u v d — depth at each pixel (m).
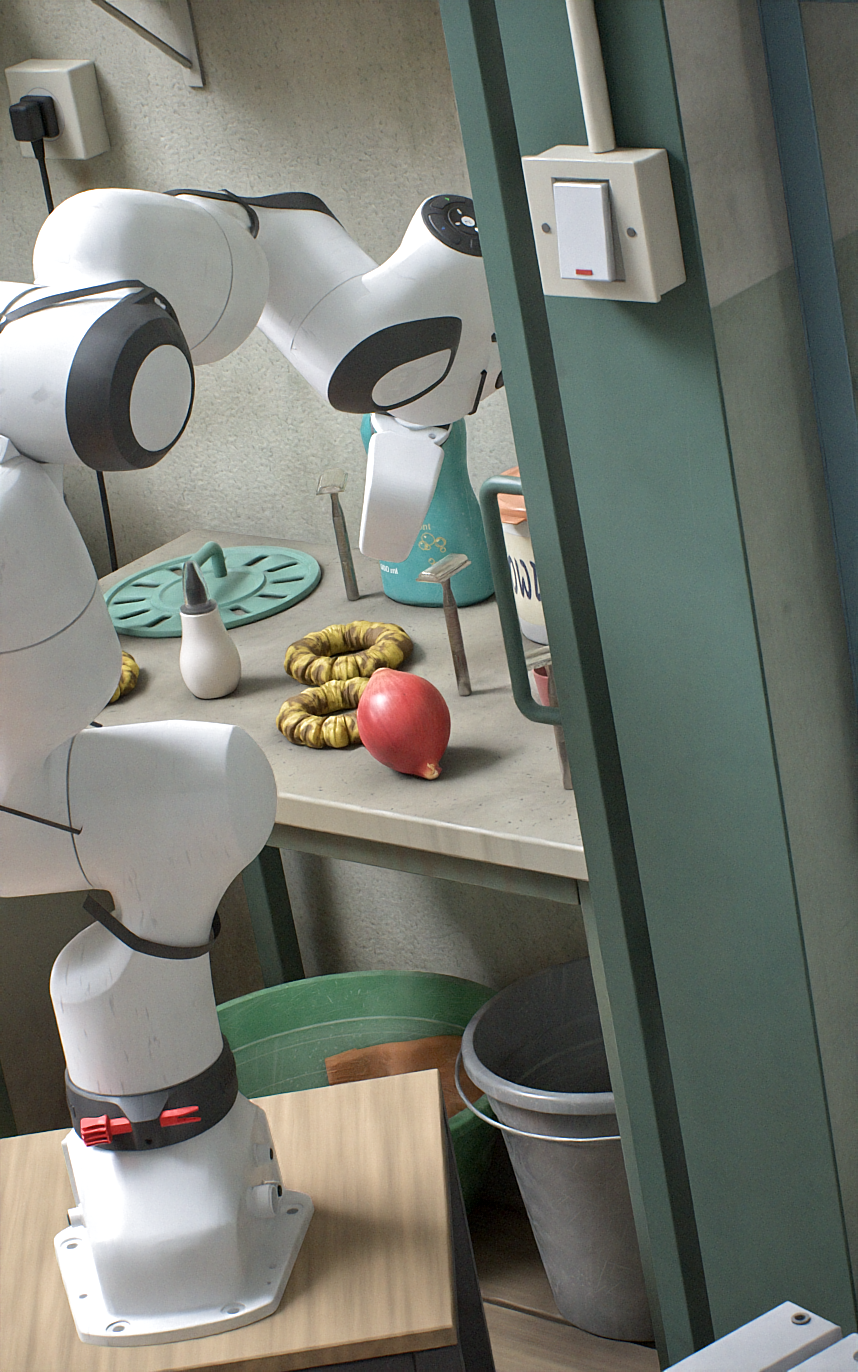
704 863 2.490
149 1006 2.672
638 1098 2.613
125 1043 2.680
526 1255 3.362
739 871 2.472
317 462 3.507
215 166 3.445
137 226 2.530
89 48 3.490
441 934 3.644
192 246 2.565
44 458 2.496
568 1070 3.314
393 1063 3.584
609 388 2.386
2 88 3.584
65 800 2.622
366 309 2.808
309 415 3.490
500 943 3.597
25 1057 3.702
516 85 2.340
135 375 2.442
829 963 2.492
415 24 3.230
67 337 2.456
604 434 2.403
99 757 2.631
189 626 3.189
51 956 3.714
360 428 3.301
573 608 2.480
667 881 2.517
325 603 3.374
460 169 3.260
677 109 2.269
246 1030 3.596
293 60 3.335
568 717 2.517
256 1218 2.715
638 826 2.515
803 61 2.288
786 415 2.389
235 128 3.411
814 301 2.352
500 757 2.991
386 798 2.954
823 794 2.466
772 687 2.410
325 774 3.018
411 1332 2.613
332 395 2.825
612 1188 3.123
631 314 2.351
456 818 2.897
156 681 3.268
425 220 2.829
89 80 3.490
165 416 2.464
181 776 2.613
